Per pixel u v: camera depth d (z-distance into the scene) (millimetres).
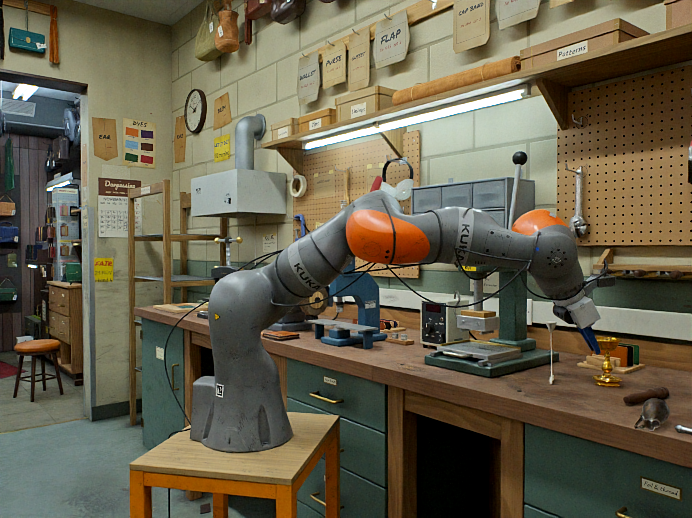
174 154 4190
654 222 1544
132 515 1296
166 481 1277
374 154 2430
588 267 1719
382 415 1594
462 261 1266
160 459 1320
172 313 2816
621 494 1073
